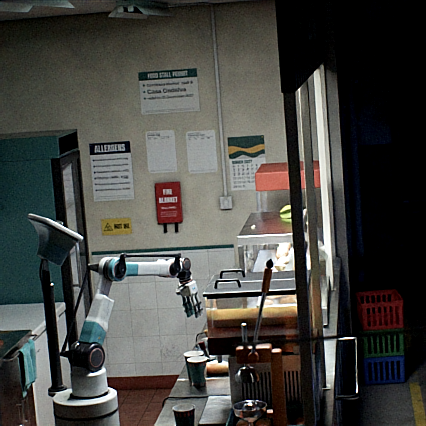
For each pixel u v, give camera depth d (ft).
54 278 26.537
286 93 13.131
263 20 27.465
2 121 28.480
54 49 28.094
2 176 26.334
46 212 26.340
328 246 24.252
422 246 45.134
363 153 45.302
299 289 13.428
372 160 45.302
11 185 26.341
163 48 27.809
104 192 28.442
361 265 39.142
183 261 19.161
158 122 28.071
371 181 45.420
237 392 16.046
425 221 45.211
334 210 27.715
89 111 28.214
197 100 27.885
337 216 27.727
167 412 17.016
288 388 15.961
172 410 17.093
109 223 28.537
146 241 28.512
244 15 27.496
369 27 44.608
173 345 28.794
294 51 13.224
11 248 26.548
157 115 28.050
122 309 28.804
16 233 26.485
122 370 29.026
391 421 25.205
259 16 27.462
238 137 27.913
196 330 28.677
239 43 27.601
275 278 16.564
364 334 5.360
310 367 13.543
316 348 16.132
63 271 26.532
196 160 28.097
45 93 28.268
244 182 28.047
